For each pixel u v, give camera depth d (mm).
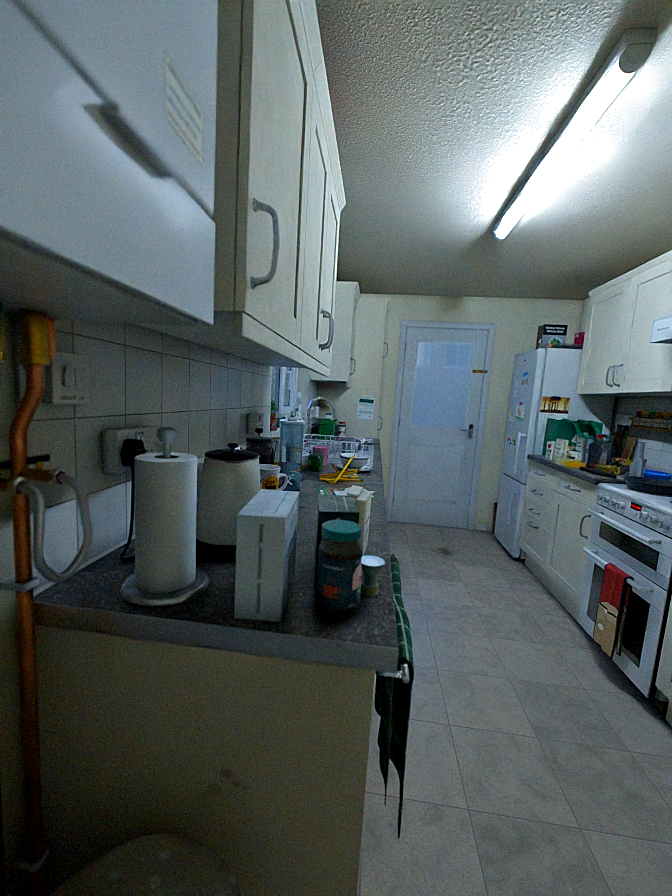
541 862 1124
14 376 611
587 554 2243
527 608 2548
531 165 1707
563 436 2943
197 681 638
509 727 1591
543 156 1606
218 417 1394
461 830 1195
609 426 3083
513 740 1530
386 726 735
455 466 4048
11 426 577
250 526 609
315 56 1034
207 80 524
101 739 674
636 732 1604
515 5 1033
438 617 2378
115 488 858
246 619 629
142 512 654
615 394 2760
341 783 629
